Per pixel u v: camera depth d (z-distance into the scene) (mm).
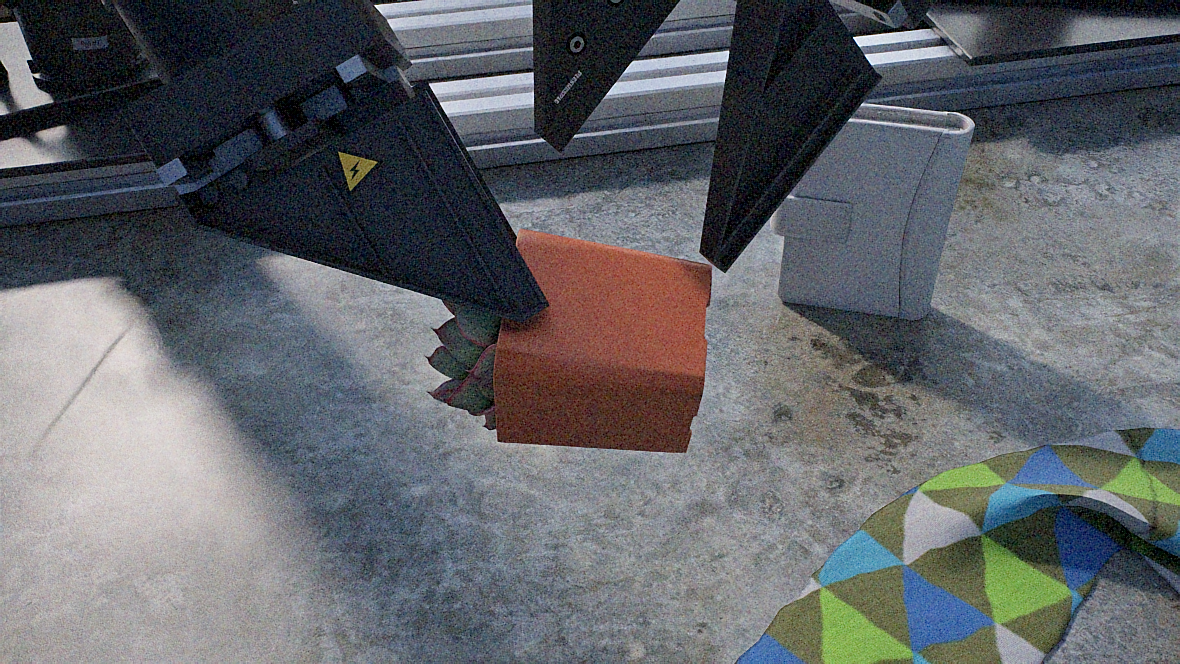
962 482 458
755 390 506
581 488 463
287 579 429
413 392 508
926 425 488
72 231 609
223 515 454
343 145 314
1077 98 706
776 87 294
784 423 490
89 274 579
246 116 293
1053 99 705
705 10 742
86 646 408
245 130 310
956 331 535
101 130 601
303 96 313
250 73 291
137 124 291
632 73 657
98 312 555
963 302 552
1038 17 691
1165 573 424
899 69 664
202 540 445
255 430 491
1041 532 434
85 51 605
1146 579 424
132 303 560
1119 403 497
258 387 512
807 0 284
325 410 500
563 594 422
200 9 308
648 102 643
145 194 615
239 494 463
